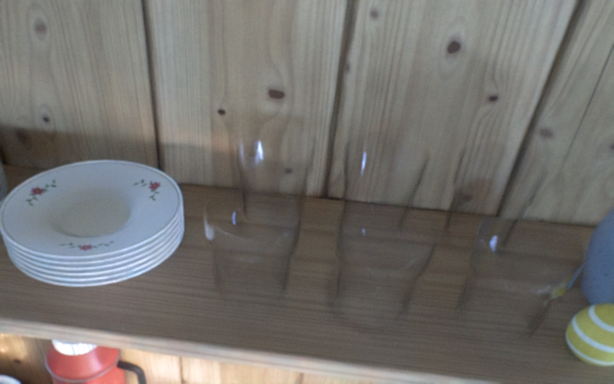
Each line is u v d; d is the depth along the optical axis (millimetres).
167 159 566
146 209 470
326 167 558
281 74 490
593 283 441
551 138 493
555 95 468
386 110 498
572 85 461
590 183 517
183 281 460
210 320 426
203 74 500
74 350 654
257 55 482
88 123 551
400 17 445
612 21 425
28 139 574
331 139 537
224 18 465
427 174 535
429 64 466
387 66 472
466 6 433
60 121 554
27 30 497
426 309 444
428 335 422
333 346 410
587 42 438
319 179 562
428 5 436
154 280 460
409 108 494
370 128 512
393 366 397
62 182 494
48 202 473
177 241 473
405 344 414
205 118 529
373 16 447
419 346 413
